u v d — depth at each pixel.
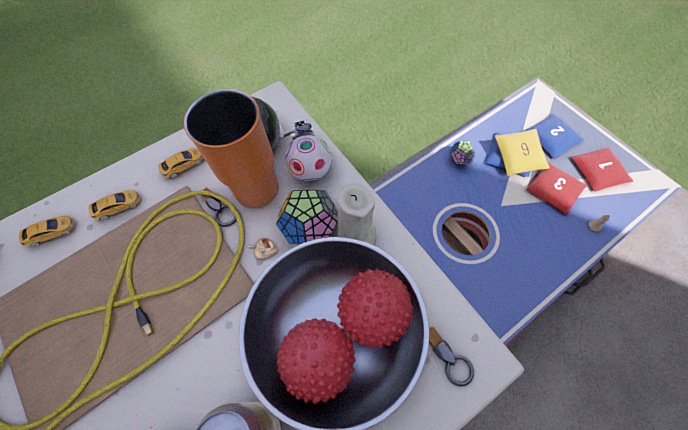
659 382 1.108
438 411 0.441
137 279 0.518
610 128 1.631
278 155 0.615
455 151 1.248
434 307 0.496
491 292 1.089
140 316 0.483
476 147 1.327
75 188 0.593
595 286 1.243
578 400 1.091
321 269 0.495
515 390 1.106
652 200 1.217
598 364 1.134
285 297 0.482
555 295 1.082
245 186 0.497
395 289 0.408
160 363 0.471
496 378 0.456
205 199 0.569
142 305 0.501
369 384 0.440
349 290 0.414
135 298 0.492
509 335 1.034
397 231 0.548
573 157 1.284
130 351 0.475
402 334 0.410
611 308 1.209
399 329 0.402
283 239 0.546
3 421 0.445
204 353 0.476
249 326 0.427
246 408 0.352
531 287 1.094
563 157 1.300
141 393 0.456
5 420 0.445
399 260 0.527
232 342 0.481
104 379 0.460
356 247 0.461
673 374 1.117
